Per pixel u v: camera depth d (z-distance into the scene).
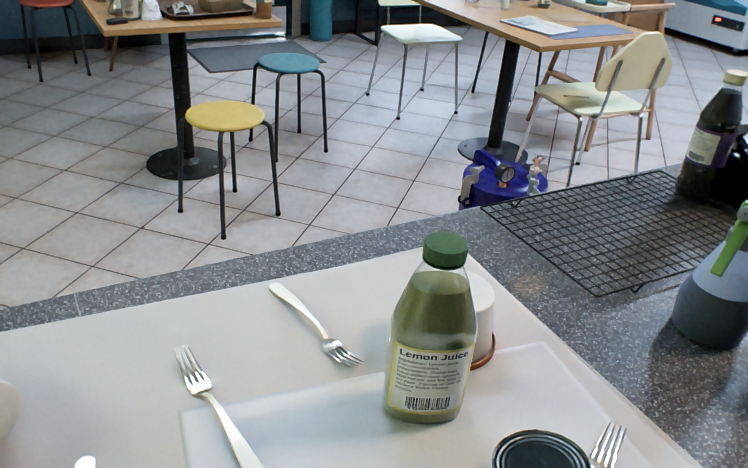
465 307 0.603
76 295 0.819
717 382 0.760
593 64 5.210
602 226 1.038
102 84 4.052
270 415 0.661
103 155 3.189
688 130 4.047
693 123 4.164
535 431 0.619
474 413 0.682
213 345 0.746
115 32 2.407
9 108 3.620
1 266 2.349
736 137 1.157
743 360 0.798
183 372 0.698
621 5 3.378
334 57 4.896
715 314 0.791
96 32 4.639
